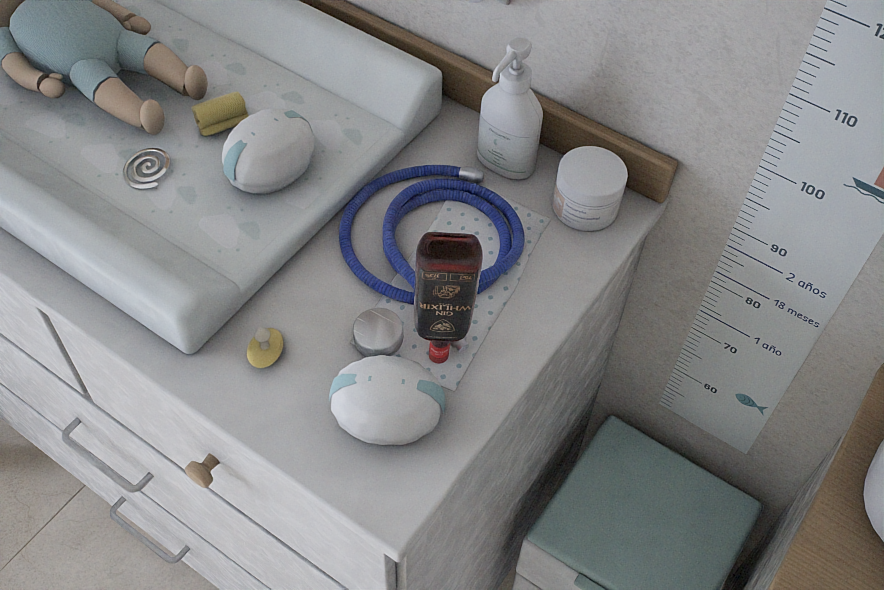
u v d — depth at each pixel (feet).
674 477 4.515
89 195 3.360
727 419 4.358
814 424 4.024
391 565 3.077
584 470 4.526
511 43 3.237
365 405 2.830
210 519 4.107
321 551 3.363
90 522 5.889
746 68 3.045
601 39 3.316
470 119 3.834
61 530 5.853
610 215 3.461
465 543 3.785
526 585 4.746
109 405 3.790
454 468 2.941
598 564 4.258
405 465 2.943
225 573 4.771
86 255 3.099
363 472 2.926
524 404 3.413
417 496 2.884
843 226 3.232
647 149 3.487
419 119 3.688
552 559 4.346
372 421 2.836
